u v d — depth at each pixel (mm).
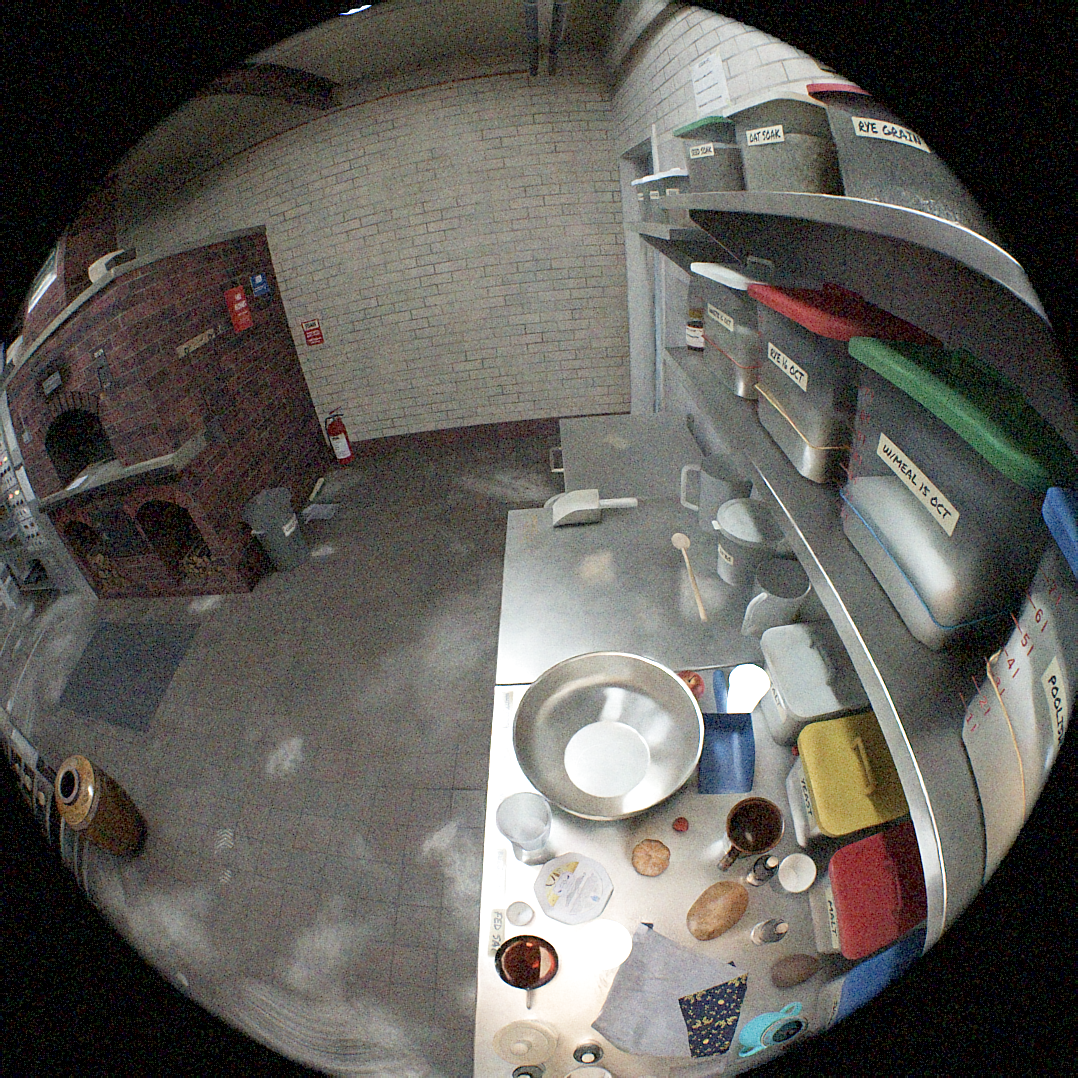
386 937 1166
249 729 1850
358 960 1089
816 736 591
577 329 3139
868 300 595
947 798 235
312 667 2120
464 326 3131
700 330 974
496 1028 426
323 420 3584
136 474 1971
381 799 1586
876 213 236
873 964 288
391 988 1014
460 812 1533
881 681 337
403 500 3180
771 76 526
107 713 1886
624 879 606
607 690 843
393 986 1021
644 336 2981
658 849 603
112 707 1922
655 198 1105
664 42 923
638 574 1123
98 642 2347
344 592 2518
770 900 529
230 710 1935
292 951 1084
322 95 1808
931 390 277
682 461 1567
